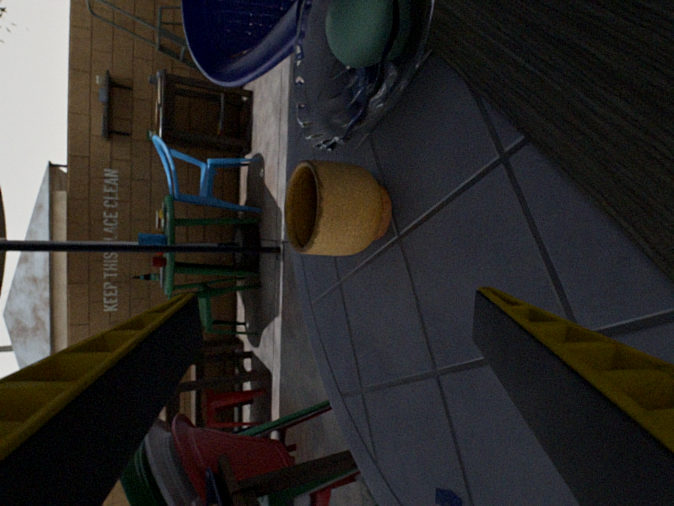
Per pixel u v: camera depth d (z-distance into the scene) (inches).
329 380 16.48
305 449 88.23
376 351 13.27
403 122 12.00
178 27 133.29
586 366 2.47
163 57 131.65
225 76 35.42
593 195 6.86
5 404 2.40
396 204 12.31
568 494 7.27
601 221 6.82
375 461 13.29
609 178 6.61
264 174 117.79
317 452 82.37
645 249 6.12
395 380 12.36
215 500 33.03
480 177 9.34
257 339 123.51
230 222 116.36
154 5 129.12
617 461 2.06
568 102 7.26
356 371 14.47
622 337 6.49
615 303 6.60
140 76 128.72
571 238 7.30
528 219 8.18
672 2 5.75
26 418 2.43
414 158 11.52
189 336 4.04
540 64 7.77
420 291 11.24
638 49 6.19
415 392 11.40
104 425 2.54
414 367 11.45
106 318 128.99
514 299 3.84
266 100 116.71
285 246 100.70
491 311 3.84
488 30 8.95
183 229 139.15
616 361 2.77
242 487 32.61
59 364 2.80
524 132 8.11
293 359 95.18
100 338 3.17
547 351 2.79
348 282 15.06
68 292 123.24
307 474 35.48
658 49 5.94
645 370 2.40
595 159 6.82
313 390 84.38
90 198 124.39
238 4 38.49
